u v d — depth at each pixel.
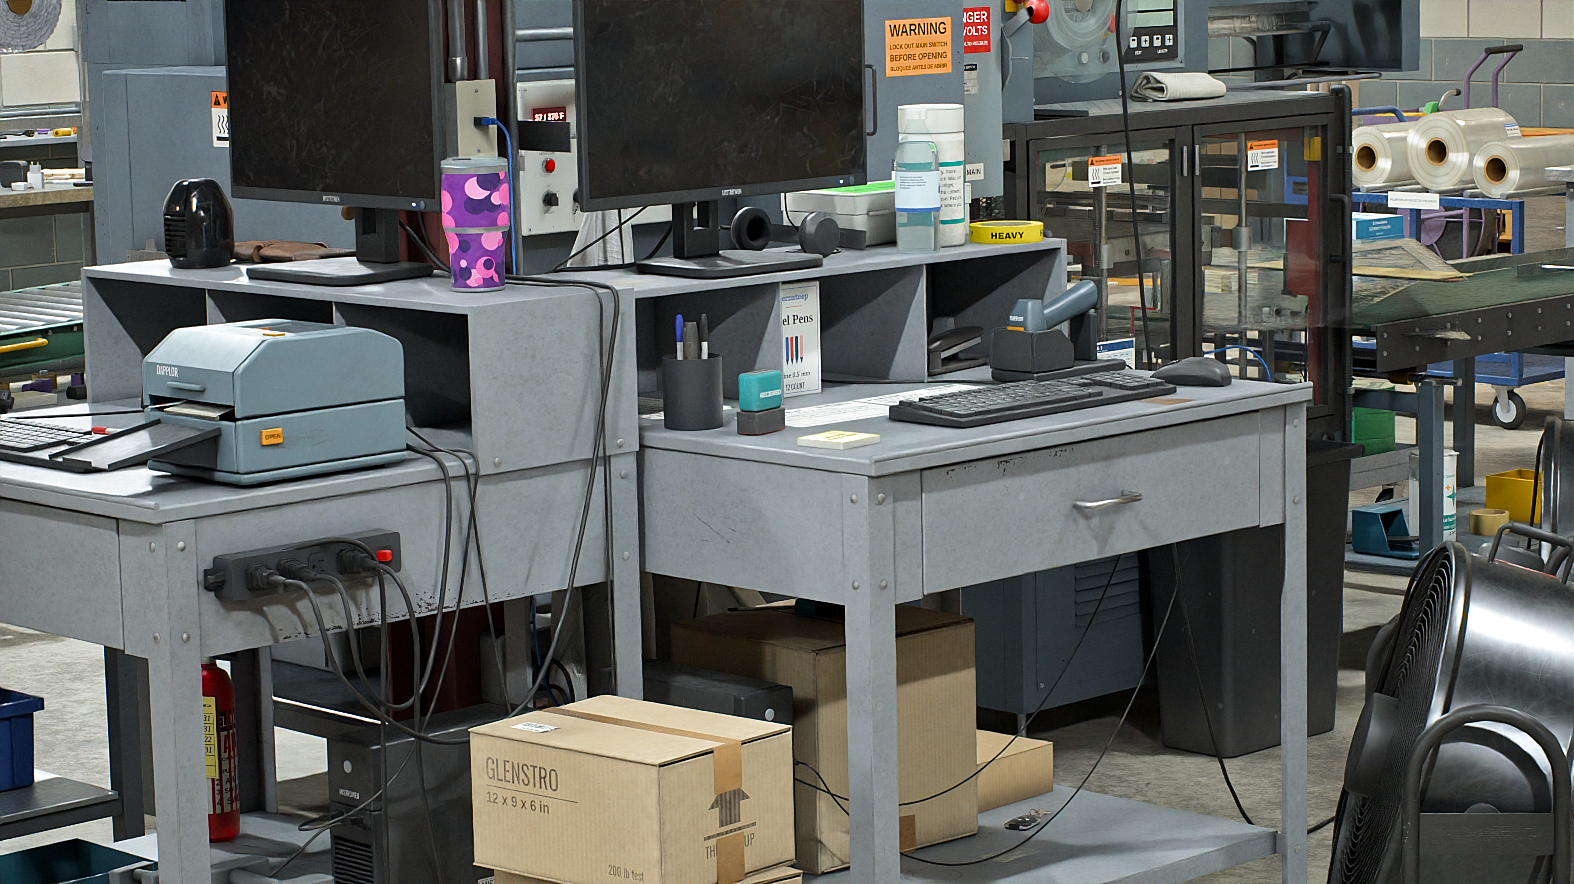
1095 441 4.933
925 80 6.728
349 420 4.603
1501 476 8.883
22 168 11.537
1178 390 5.216
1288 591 5.248
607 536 4.876
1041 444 4.837
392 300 4.809
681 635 5.326
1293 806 5.300
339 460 4.602
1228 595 7.421
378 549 4.580
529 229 6.411
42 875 5.195
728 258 5.179
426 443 4.748
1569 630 5.392
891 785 4.712
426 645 5.514
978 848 5.295
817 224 5.287
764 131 5.192
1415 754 5.204
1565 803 5.196
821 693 5.129
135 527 4.444
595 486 4.872
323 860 5.312
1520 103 17.153
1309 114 7.957
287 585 4.414
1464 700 5.299
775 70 5.197
